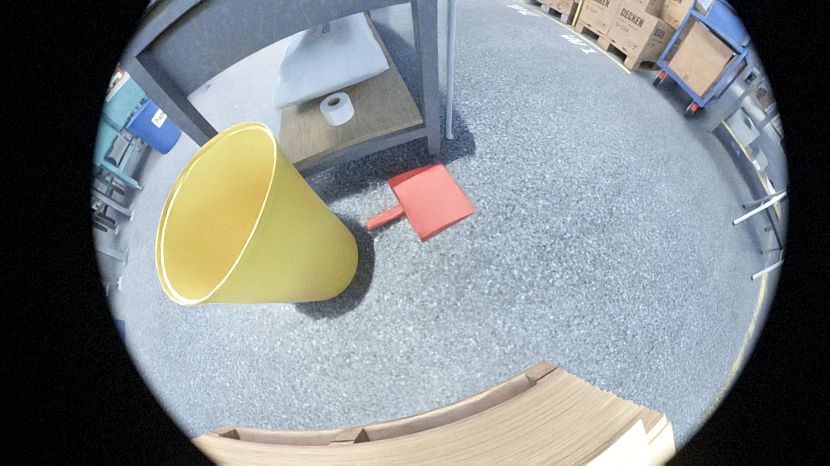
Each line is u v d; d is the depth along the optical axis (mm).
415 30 383
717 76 653
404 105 656
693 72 833
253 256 213
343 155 597
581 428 172
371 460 225
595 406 201
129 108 570
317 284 406
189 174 267
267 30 262
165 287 154
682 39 1020
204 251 295
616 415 154
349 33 621
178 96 224
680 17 812
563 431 185
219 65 255
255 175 411
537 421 240
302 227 319
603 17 1258
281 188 265
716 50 556
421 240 617
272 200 234
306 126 629
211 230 331
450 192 720
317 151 575
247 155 361
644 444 79
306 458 213
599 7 1229
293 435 321
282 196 264
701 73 769
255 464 146
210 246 317
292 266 302
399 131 628
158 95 177
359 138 596
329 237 426
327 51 579
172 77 197
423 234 654
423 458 223
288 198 281
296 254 305
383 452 251
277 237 254
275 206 247
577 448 137
